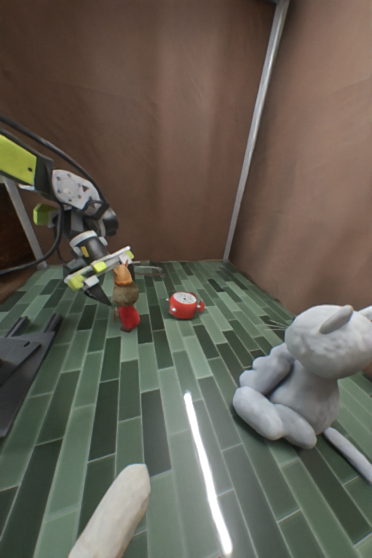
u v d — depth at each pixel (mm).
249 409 272
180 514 206
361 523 212
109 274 716
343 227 424
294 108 536
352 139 403
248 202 767
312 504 222
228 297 637
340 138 423
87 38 469
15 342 354
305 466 252
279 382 299
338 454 268
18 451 241
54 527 192
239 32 543
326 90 444
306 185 508
